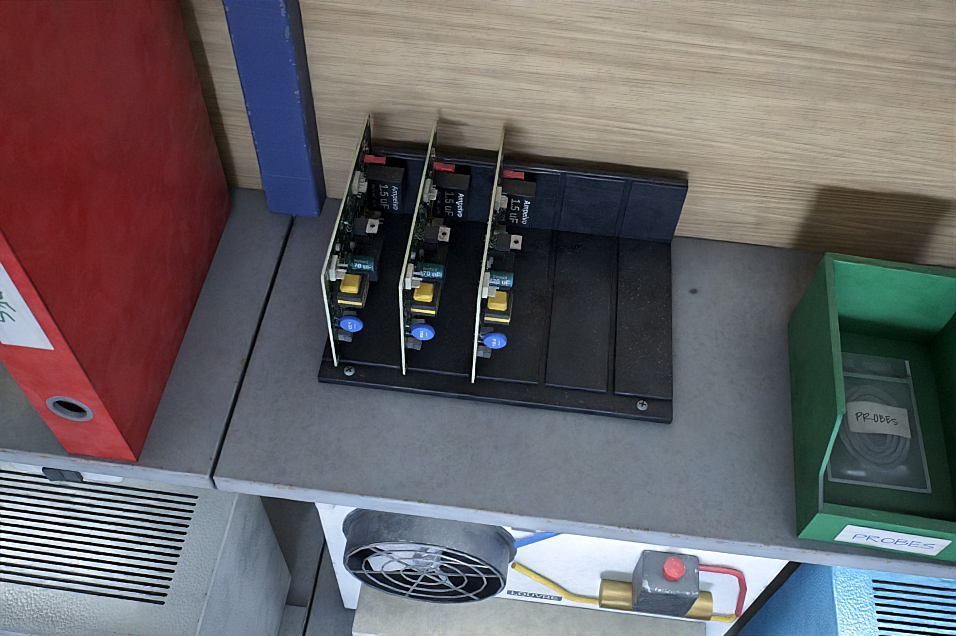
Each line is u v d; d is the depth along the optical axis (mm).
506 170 575
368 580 751
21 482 704
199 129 587
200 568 662
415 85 586
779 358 609
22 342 447
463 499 542
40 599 644
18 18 369
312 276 637
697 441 570
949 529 499
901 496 547
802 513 531
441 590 737
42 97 395
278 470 549
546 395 579
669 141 599
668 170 620
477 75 573
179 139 556
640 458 562
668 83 560
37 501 688
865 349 611
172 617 640
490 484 548
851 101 554
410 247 527
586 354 596
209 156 612
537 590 800
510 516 538
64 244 430
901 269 561
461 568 775
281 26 533
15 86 373
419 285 530
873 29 511
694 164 612
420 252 573
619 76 561
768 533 535
